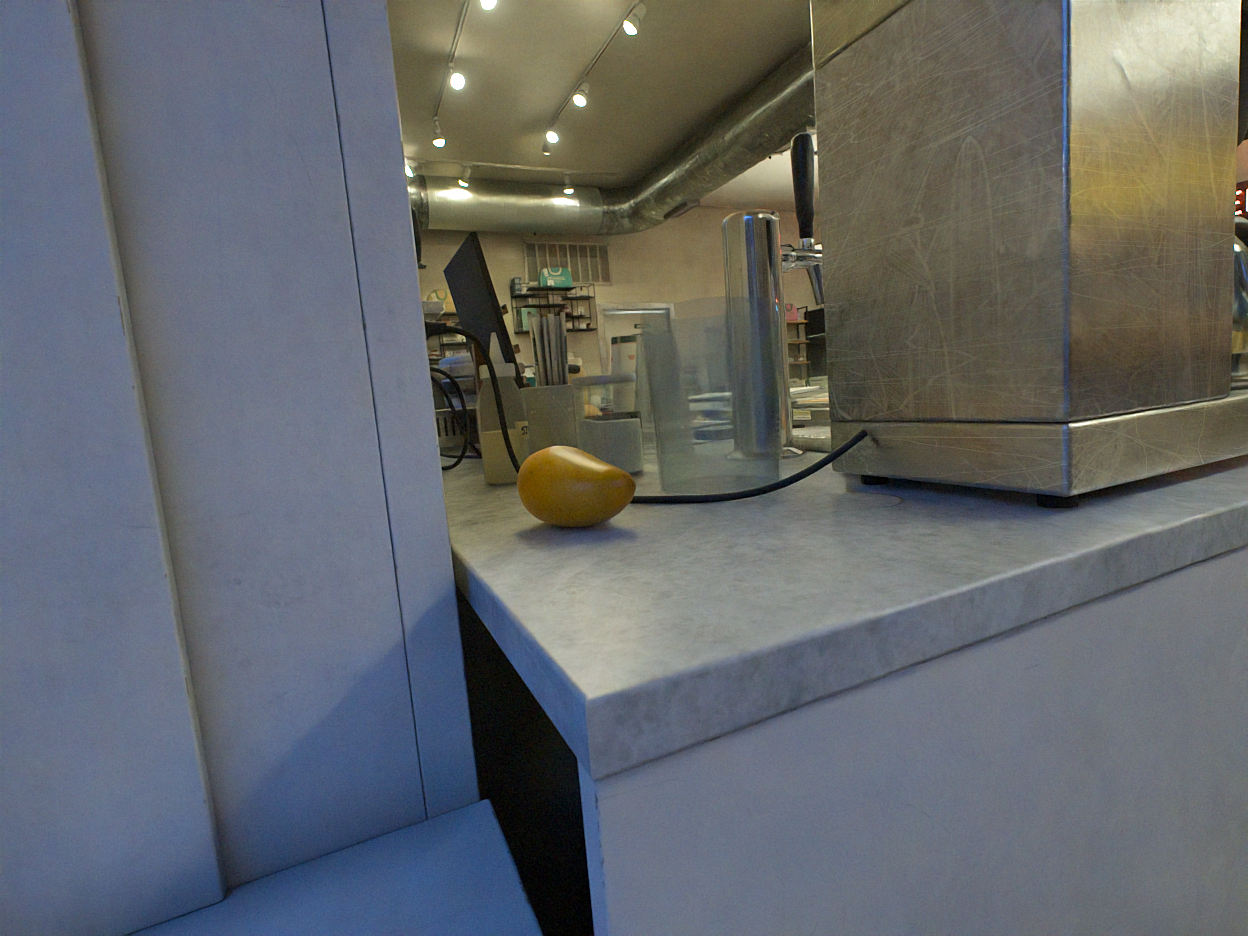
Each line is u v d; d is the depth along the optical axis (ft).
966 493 1.602
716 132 17.132
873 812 0.893
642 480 2.329
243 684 1.121
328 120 1.118
